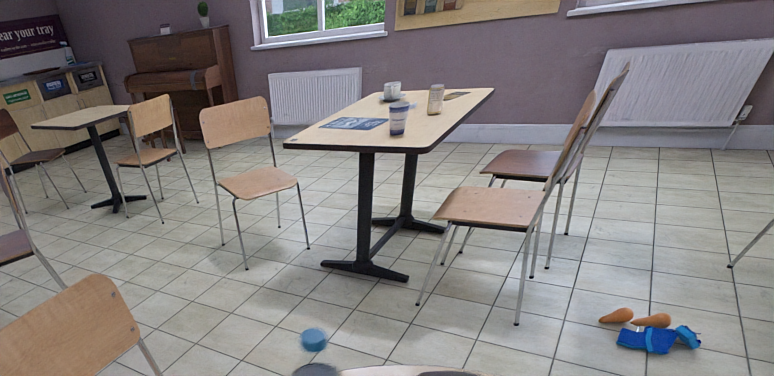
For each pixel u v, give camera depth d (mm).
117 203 3745
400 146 1626
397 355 1806
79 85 5625
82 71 5601
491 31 3338
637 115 3106
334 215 3026
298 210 3187
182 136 5293
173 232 3184
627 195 2655
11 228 3756
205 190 3843
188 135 5345
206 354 1988
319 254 2602
